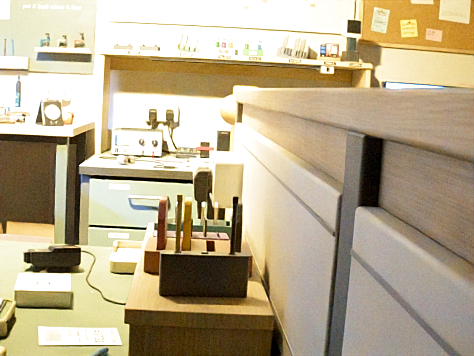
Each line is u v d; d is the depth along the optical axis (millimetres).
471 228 233
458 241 244
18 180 3112
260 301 609
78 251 1105
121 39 3055
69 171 3109
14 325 839
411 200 301
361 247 337
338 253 395
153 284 647
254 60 2780
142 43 3058
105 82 2876
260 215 780
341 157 446
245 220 955
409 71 3075
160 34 3054
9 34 3032
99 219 2436
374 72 3074
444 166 263
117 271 1111
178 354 579
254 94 916
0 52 3039
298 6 3046
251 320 573
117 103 3082
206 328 577
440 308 226
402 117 282
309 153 562
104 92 2861
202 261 611
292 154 646
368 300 318
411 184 303
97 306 939
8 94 3075
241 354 580
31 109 3082
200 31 3054
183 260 610
